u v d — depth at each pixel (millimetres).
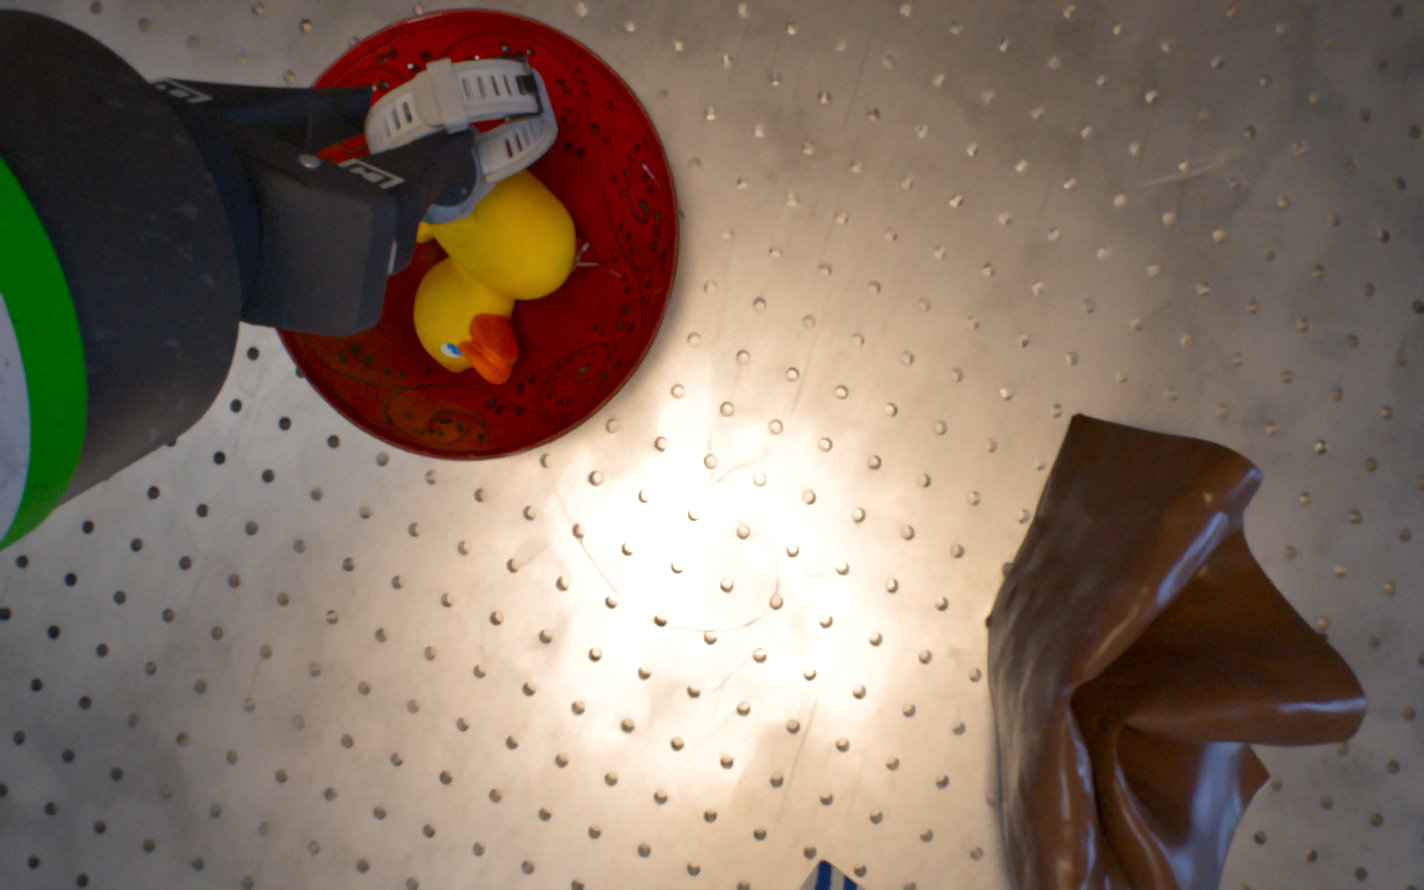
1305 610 551
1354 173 558
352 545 555
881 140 560
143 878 550
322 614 554
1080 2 561
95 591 555
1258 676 501
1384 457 553
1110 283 557
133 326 235
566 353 534
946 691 551
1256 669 505
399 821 550
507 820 550
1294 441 554
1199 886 494
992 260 558
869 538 554
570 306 547
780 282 558
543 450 556
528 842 550
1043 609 502
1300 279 556
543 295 503
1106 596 470
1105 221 558
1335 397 562
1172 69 560
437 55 513
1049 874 468
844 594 553
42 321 210
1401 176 558
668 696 552
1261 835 553
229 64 563
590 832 556
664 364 557
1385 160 558
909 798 549
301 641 553
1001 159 559
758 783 550
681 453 555
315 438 557
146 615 554
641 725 551
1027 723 485
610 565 554
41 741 553
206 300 255
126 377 236
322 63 562
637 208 520
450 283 505
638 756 551
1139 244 557
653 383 557
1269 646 519
